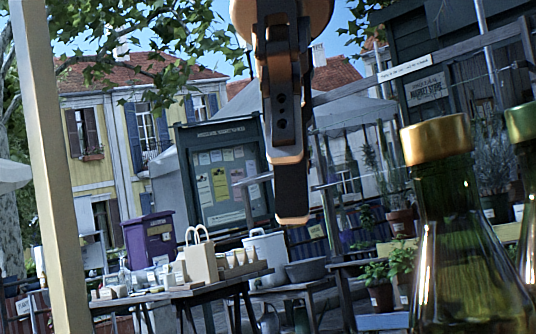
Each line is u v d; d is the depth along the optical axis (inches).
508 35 202.77
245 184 293.63
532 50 196.61
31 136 45.63
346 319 249.10
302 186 21.66
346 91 245.56
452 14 360.14
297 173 21.90
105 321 321.69
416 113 387.57
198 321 409.70
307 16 22.18
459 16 357.42
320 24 23.50
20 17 45.80
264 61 20.30
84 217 271.81
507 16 344.52
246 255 204.80
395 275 164.60
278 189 21.85
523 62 197.00
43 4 46.25
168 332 320.36
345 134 240.94
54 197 44.51
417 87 385.24
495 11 343.63
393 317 152.95
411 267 151.75
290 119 19.84
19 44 46.11
